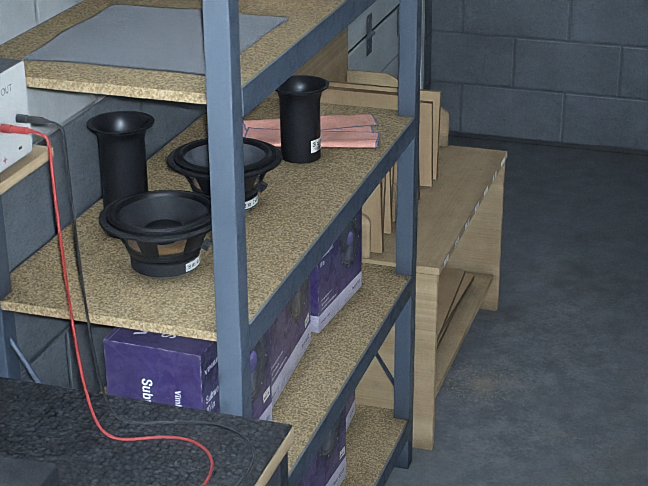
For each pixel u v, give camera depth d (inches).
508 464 136.04
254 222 100.28
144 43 87.97
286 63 86.56
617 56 209.88
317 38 91.89
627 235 185.42
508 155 212.80
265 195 104.89
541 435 140.76
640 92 210.96
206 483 77.26
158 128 122.65
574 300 168.14
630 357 155.26
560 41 211.64
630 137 214.15
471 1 213.42
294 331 110.23
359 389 138.09
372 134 116.62
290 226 99.59
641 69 209.55
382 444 129.21
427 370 134.89
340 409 108.51
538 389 149.05
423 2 210.52
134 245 91.97
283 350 107.58
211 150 80.17
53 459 79.65
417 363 134.92
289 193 105.22
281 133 110.93
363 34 191.03
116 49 86.81
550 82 214.61
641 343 158.19
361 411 134.55
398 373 131.37
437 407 145.85
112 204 93.15
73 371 112.38
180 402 91.39
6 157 76.35
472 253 163.72
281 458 81.35
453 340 149.22
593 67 211.66
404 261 126.57
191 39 88.70
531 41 213.01
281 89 110.71
